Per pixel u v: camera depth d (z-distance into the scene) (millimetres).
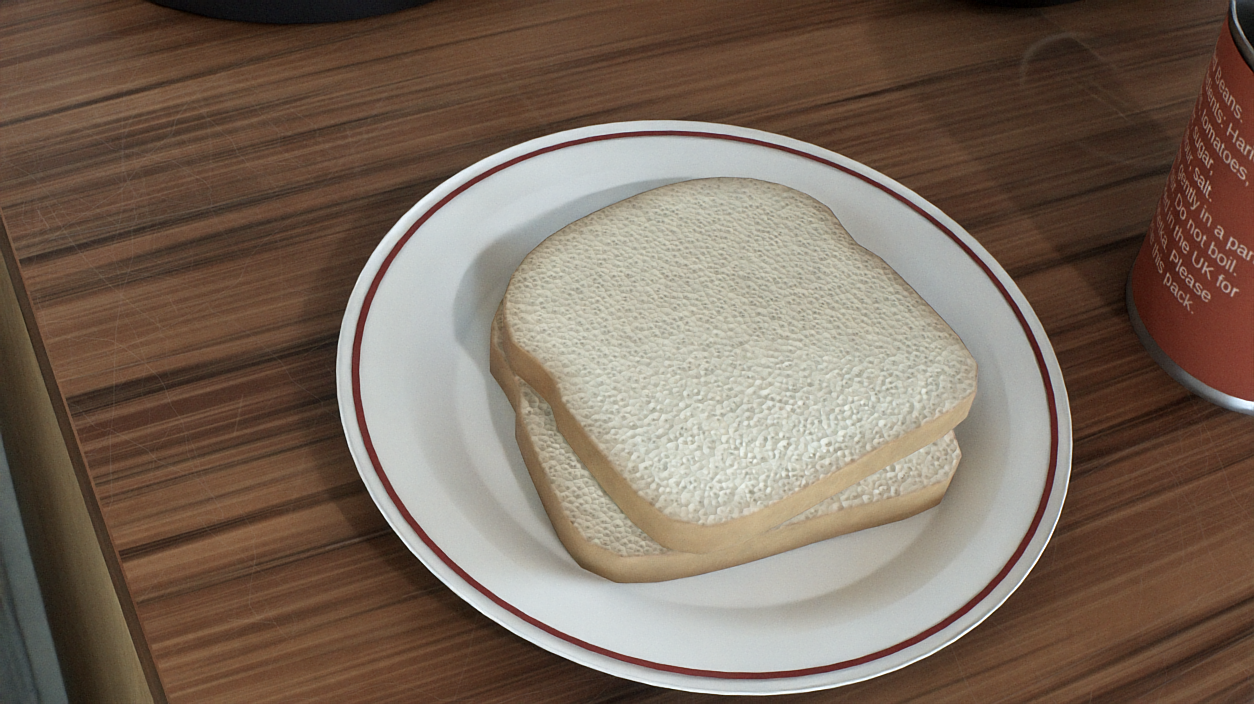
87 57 584
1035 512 436
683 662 414
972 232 524
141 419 487
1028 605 439
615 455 435
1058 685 424
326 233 529
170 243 528
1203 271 458
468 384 481
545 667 434
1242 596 437
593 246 479
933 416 439
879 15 591
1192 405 479
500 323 479
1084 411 479
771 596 435
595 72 573
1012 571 425
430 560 434
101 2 603
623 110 561
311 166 547
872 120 557
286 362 498
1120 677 424
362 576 453
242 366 497
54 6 602
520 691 430
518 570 433
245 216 534
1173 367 484
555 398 452
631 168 520
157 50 585
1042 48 581
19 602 1253
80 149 555
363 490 470
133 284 518
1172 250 470
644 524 432
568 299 467
